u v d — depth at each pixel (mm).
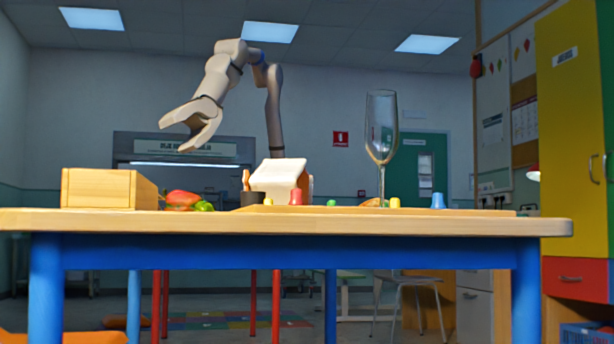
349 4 5462
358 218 658
